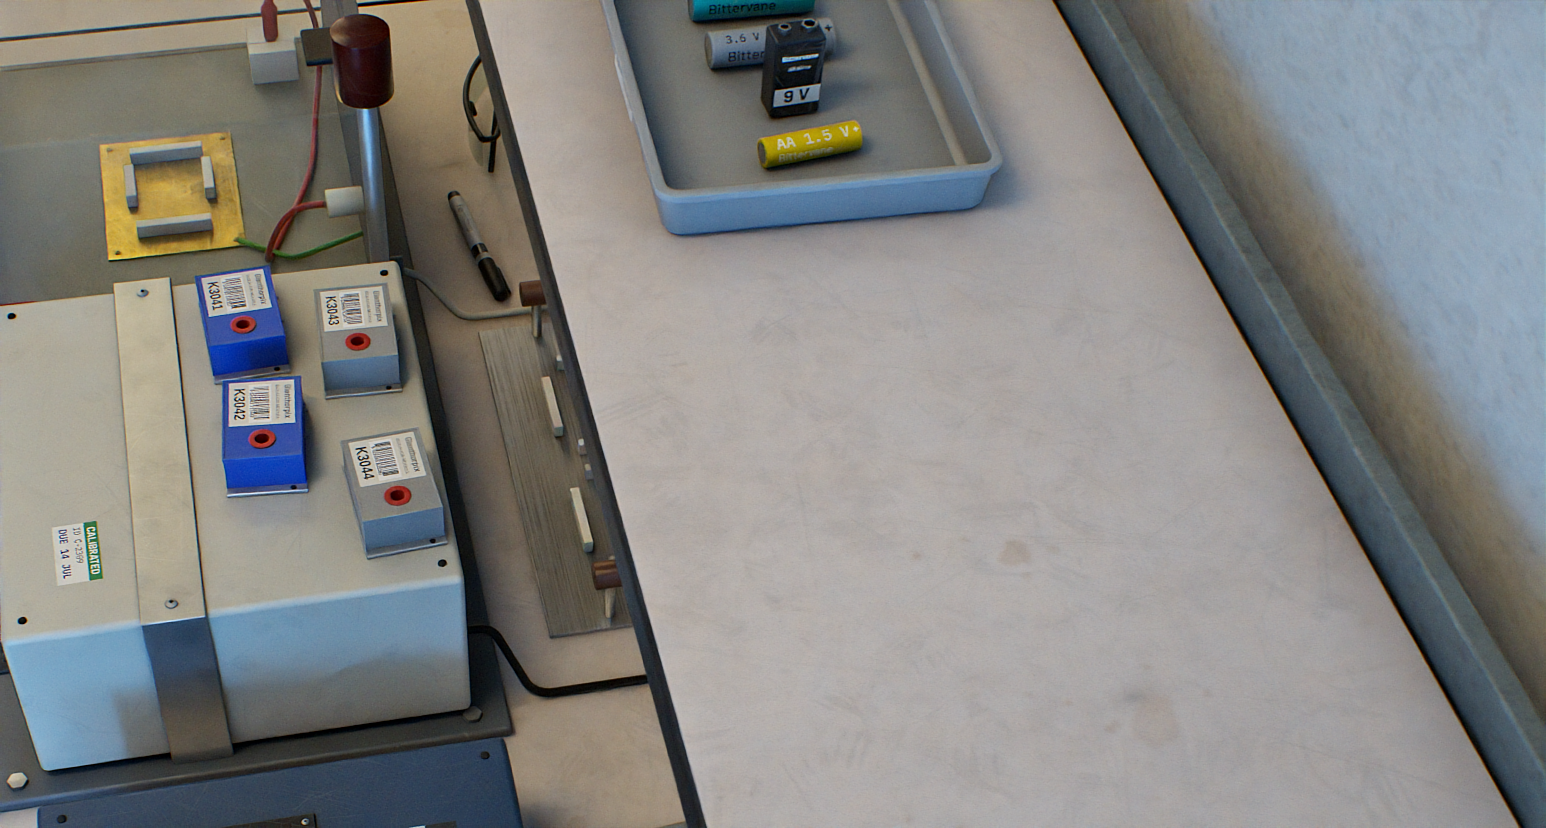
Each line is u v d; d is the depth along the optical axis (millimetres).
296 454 1381
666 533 897
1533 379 872
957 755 827
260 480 1396
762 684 847
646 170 1050
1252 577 889
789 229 1024
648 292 993
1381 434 999
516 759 1458
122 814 1300
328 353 1443
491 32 1119
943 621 870
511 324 1736
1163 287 1004
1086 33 1122
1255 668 858
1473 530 933
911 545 896
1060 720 839
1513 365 885
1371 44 959
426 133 1891
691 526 900
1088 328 985
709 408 945
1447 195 916
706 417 941
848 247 1017
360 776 1322
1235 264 989
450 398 1679
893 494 915
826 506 909
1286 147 1050
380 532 1358
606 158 1055
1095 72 1117
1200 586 886
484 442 1650
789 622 868
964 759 826
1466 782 825
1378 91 959
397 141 1883
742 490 914
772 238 1019
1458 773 828
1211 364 971
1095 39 1111
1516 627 911
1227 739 835
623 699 1494
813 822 805
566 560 1569
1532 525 888
